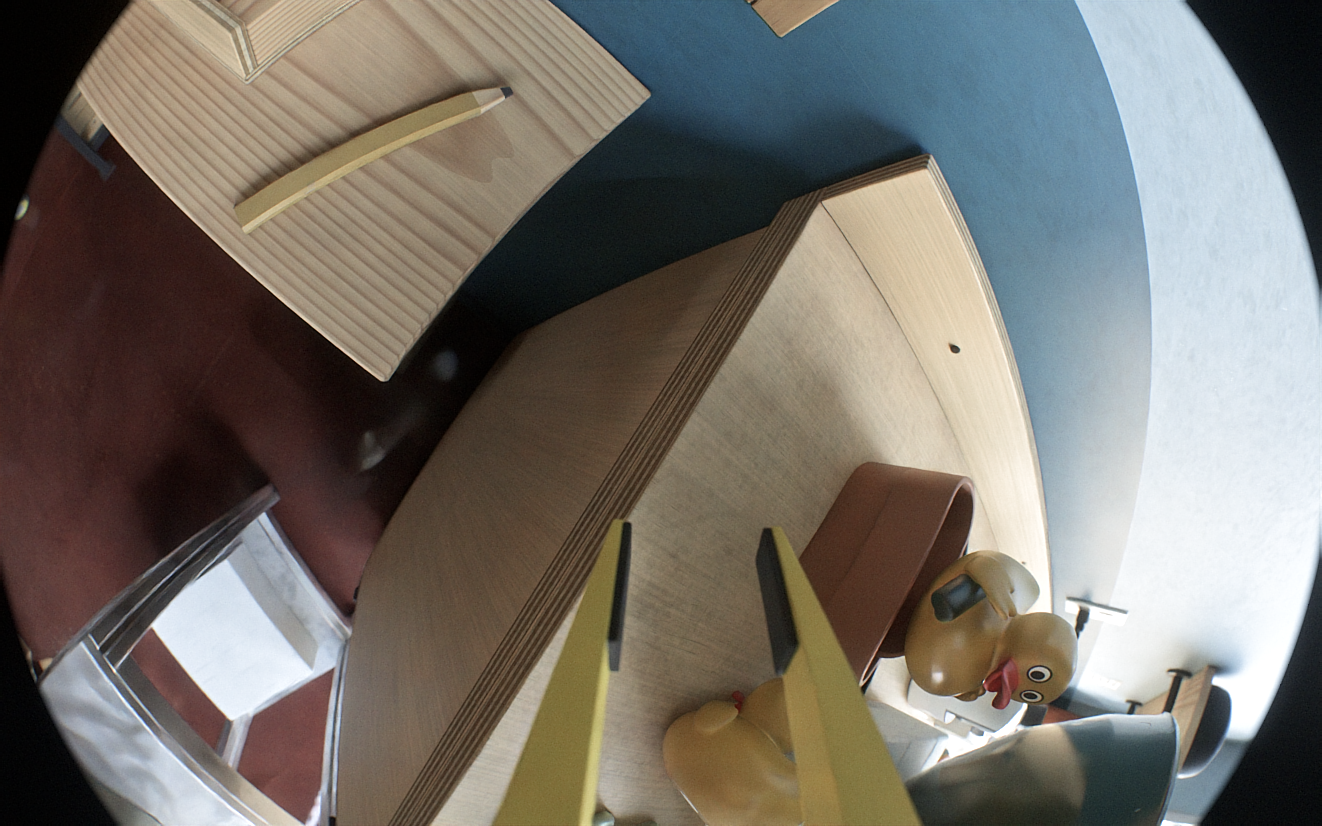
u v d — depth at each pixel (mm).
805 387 228
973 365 259
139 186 469
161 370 577
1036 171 144
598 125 220
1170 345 147
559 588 182
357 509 847
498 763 152
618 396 294
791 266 218
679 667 198
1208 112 52
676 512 190
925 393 303
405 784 188
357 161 153
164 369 581
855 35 145
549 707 56
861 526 222
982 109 139
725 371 199
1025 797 110
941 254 206
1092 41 76
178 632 445
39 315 321
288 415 756
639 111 258
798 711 64
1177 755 65
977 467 353
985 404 281
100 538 471
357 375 835
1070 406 244
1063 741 130
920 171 173
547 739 51
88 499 455
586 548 186
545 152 206
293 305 152
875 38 141
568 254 496
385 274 173
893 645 196
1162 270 125
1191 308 121
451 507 459
